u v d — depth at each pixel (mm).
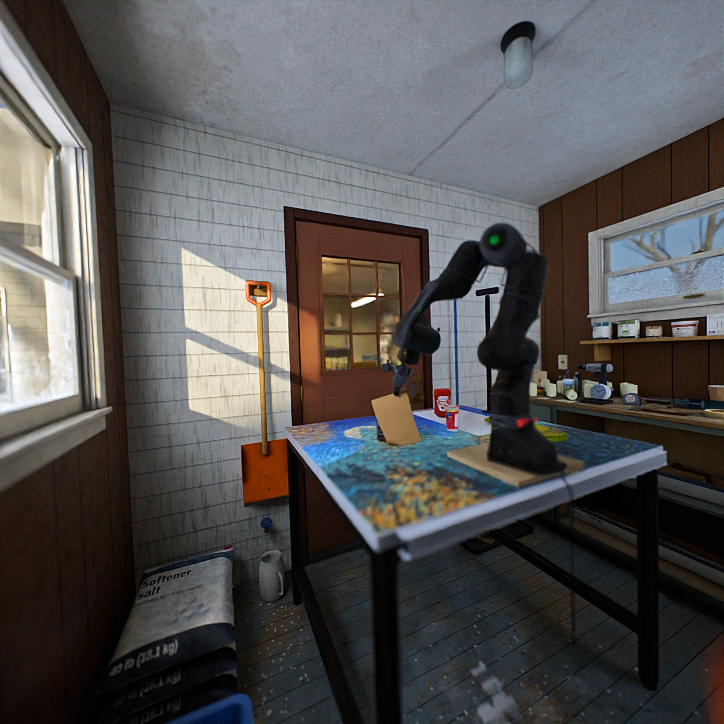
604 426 2202
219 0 1023
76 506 955
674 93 1466
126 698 976
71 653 890
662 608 1444
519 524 2158
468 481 845
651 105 1535
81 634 951
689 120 1648
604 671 1174
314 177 1814
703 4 1082
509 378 969
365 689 1138
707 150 1695
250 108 1474
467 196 2291
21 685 682
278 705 1095
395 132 1667
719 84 1423
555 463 870
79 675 928
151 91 1363
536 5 1069
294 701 1106
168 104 1436
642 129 1706
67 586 884
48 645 784
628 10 1094
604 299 2212
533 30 1139
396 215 2044
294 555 1518
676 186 1815
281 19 1087
